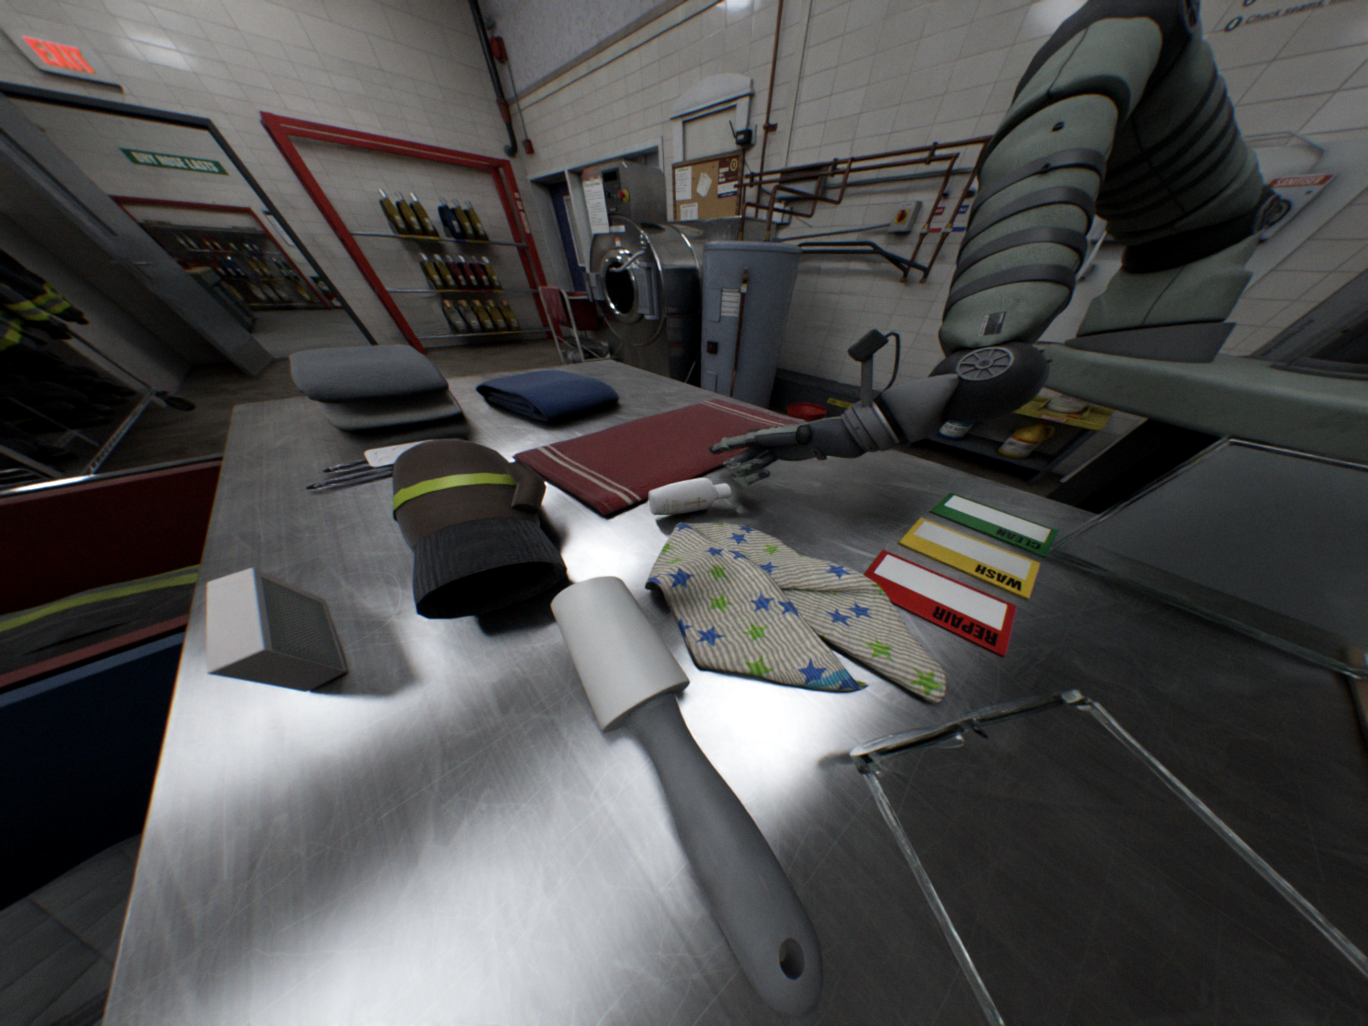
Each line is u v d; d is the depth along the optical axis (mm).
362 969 122
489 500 280
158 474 529
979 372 235
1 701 262
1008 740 191
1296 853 157
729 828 134
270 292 6331
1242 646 247
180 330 3162
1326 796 175
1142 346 483
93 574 545
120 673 292
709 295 1969
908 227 1883
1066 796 171
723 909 118
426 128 3308
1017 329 230
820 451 329
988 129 1546
